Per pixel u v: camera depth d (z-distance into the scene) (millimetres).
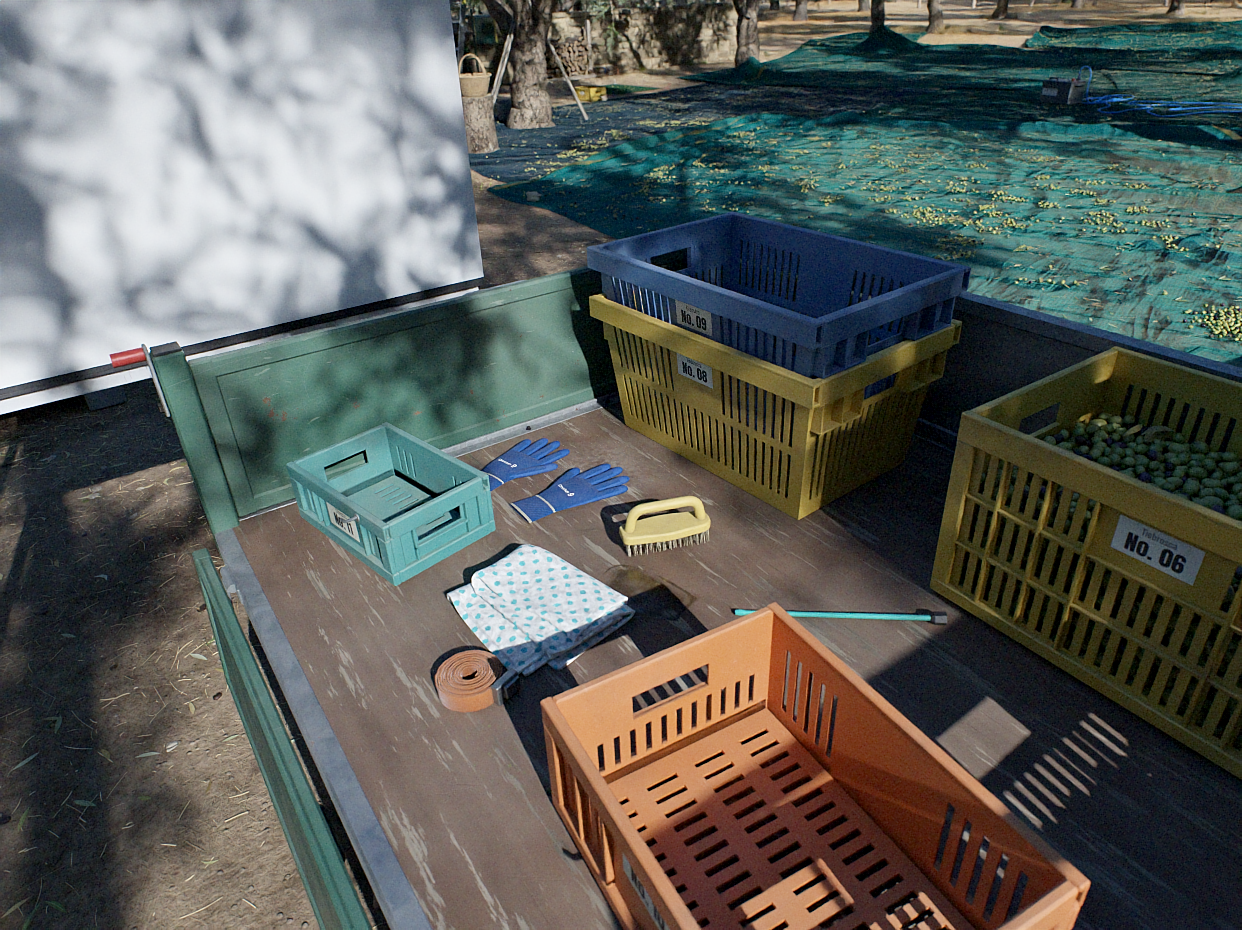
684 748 971
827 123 9005
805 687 929
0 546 2543
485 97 8189
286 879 1538
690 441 1557
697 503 1322
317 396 1467
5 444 3137
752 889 818
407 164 1727
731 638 929
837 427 1286
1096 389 1232
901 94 11013
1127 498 918
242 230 1596
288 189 1614
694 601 1225
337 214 1686
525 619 1164
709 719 984
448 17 1660
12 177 1365
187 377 1310
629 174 7025
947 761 754
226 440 1402
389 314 1491
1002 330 1416
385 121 1669
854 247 1501
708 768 945
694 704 1050
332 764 991
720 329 1357
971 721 1008
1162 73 11814
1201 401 1147
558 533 1393
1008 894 723
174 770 1769
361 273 1762
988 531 1121
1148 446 1185
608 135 9030
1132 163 6549
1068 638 1068
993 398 1472
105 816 1675
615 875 800
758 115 9595
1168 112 8782
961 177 6397
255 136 1546
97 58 1368
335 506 1313
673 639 1156
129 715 1911
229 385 1373
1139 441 1172
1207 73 11590
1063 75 12111
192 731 1861
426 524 1433
